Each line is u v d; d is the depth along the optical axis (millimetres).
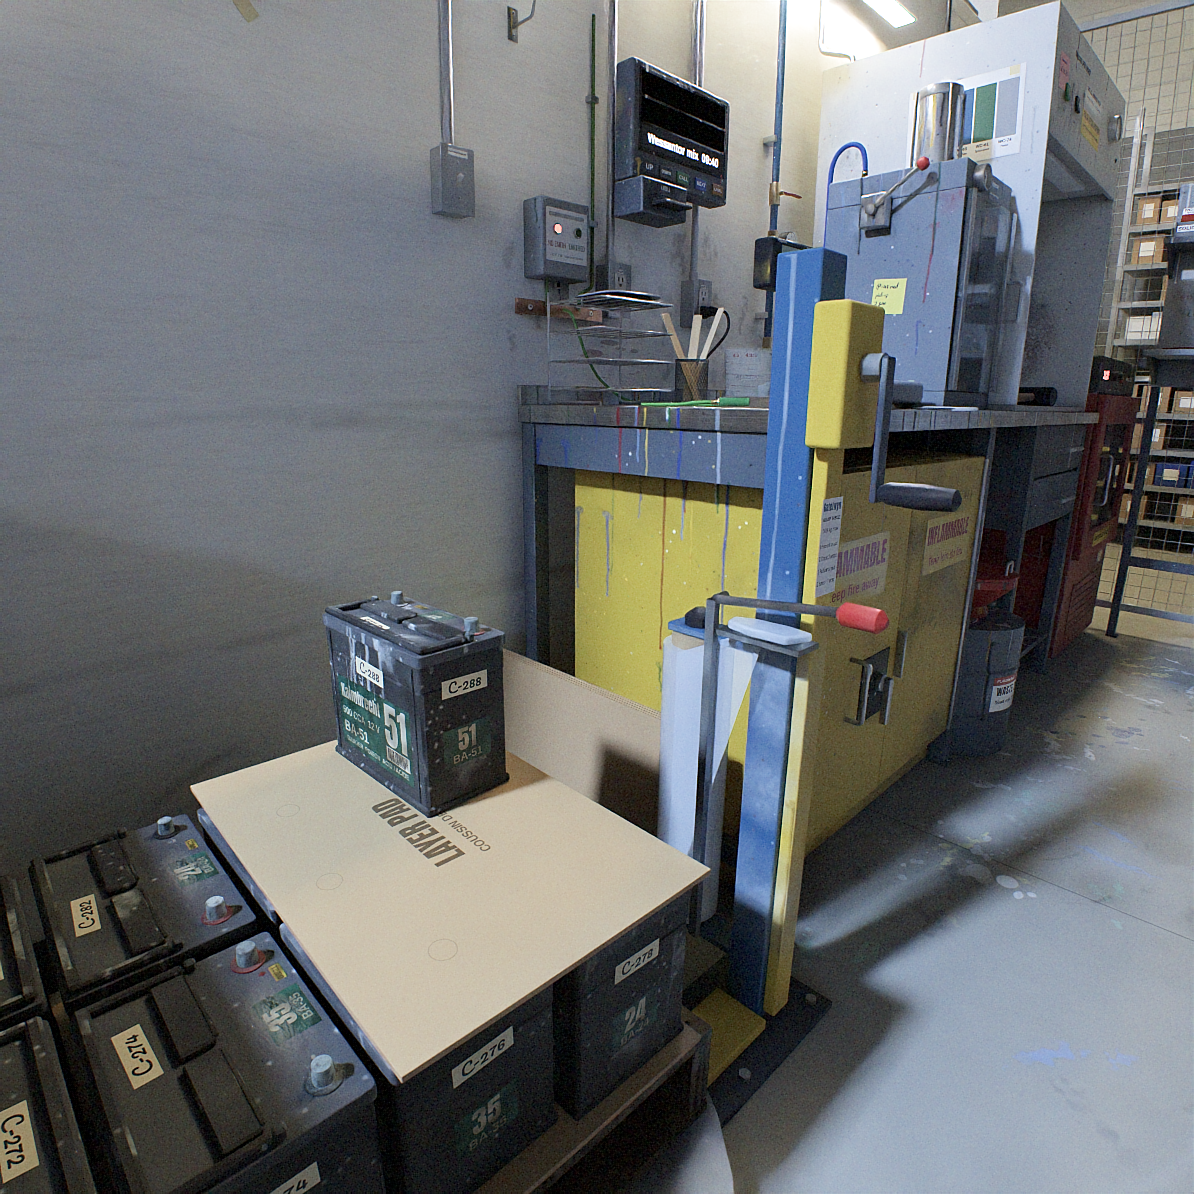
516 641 1631
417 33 1199
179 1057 542
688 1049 804
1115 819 1577
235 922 703
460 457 1434
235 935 696
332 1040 572
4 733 984
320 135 1126
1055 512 2157
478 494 1481
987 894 1340
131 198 968
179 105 983
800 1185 825
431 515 1413
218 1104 504
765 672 929
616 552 1426
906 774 1788
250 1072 540
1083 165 1797
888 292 1596
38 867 759
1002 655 1801
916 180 1507
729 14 1717
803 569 872
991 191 1541
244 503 1161
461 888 725
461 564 1485
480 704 875
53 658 1011
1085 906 1298
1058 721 2081
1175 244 2339
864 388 802
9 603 962
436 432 1385
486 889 724
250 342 1119
